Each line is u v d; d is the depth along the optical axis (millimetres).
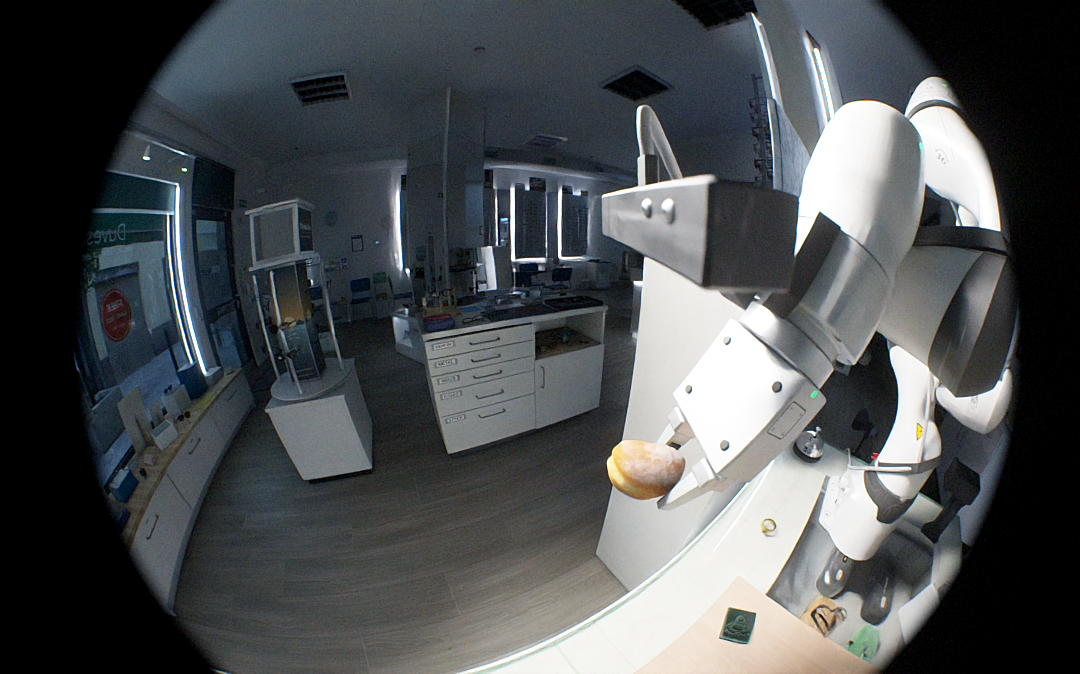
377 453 1642
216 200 1476
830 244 83
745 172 3028
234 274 2154
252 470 1145
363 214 4326
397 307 5239
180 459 585
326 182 3713
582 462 1692
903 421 166
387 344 3608
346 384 1345
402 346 3256
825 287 88
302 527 930
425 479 1489
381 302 4764
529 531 1203
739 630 161
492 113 3112
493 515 1290
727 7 703
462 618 727
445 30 1252
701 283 56
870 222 69
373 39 1101
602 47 1603
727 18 820
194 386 1054
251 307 2605
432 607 751
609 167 6042
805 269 93
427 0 852
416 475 1510
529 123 3559
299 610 492
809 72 351
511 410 1733
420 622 668
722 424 137
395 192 4506
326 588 667
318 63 1091
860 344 83
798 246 99
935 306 53
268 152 2220
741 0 590
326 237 4071
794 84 403
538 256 6413
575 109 3040
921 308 65
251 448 1331
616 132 3802
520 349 1634
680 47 1389
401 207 4599
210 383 1299
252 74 708
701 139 3427
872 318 77
